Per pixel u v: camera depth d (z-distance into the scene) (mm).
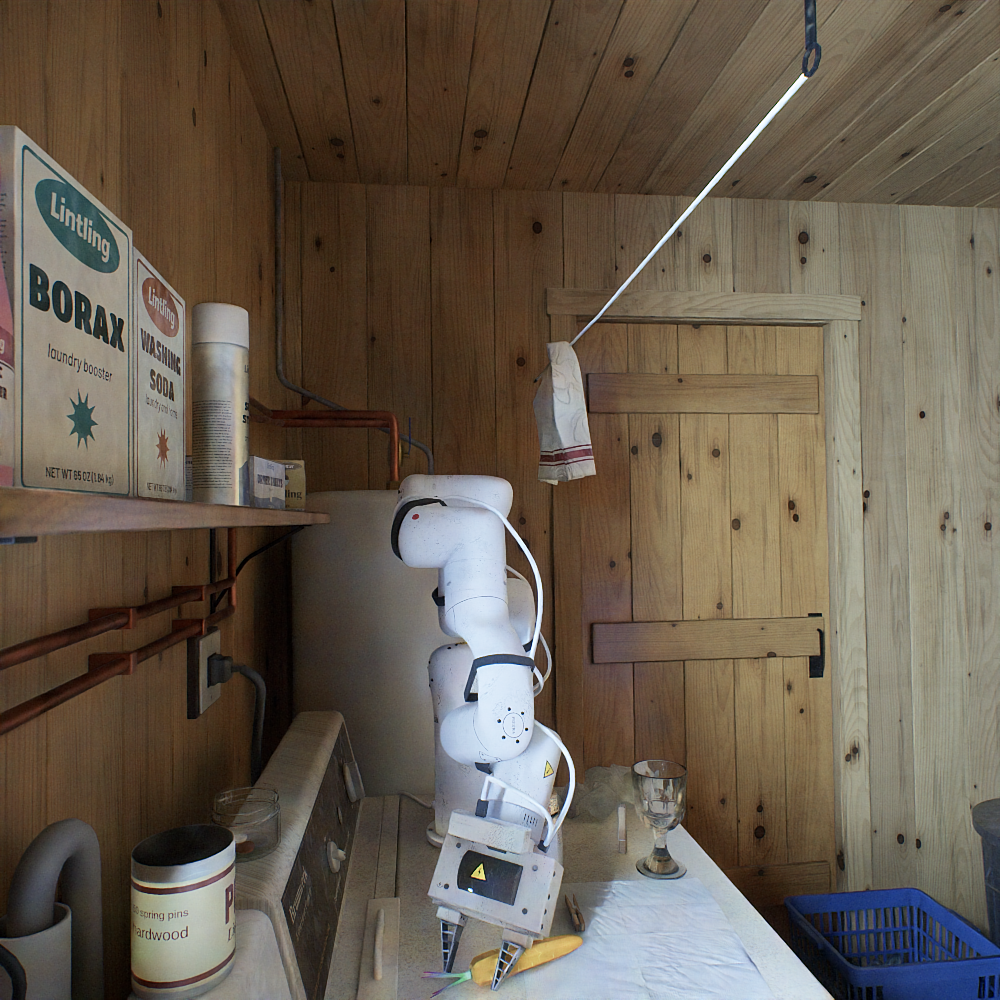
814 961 2152
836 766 2251
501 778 892
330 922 880
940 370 2301
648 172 2061
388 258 2112
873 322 2279
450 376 2124
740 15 1420
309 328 2081
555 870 832
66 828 616
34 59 697
